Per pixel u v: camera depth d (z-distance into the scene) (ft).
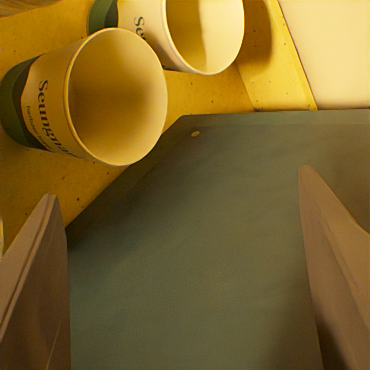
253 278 1.216
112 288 1.360
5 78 1.538
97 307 1.327
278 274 1.198
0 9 1.395
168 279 1.312
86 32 1.720
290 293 1.146
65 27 1.684
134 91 1.548
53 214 0.499
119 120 1.567
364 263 0.392
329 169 1.398
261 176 1.480
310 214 0.467
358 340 0.368
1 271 0.429
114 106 1.582
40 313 0.445
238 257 1.283
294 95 2.071
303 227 0.512
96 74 1.584
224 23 1.704
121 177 1.751
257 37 2.019
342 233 0.422
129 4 1.586
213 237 1.367
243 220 1.373
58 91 1.341
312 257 0.480
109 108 1.590
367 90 1.972
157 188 1.616
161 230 1.462
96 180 1.772
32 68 1.454
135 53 1.491
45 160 1.660
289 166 1.468
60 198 1.695
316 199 0.461
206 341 1.131
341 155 1.422
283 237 1.277
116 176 1.818
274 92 2.109
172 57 1.551
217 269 1.278
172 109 1.951
